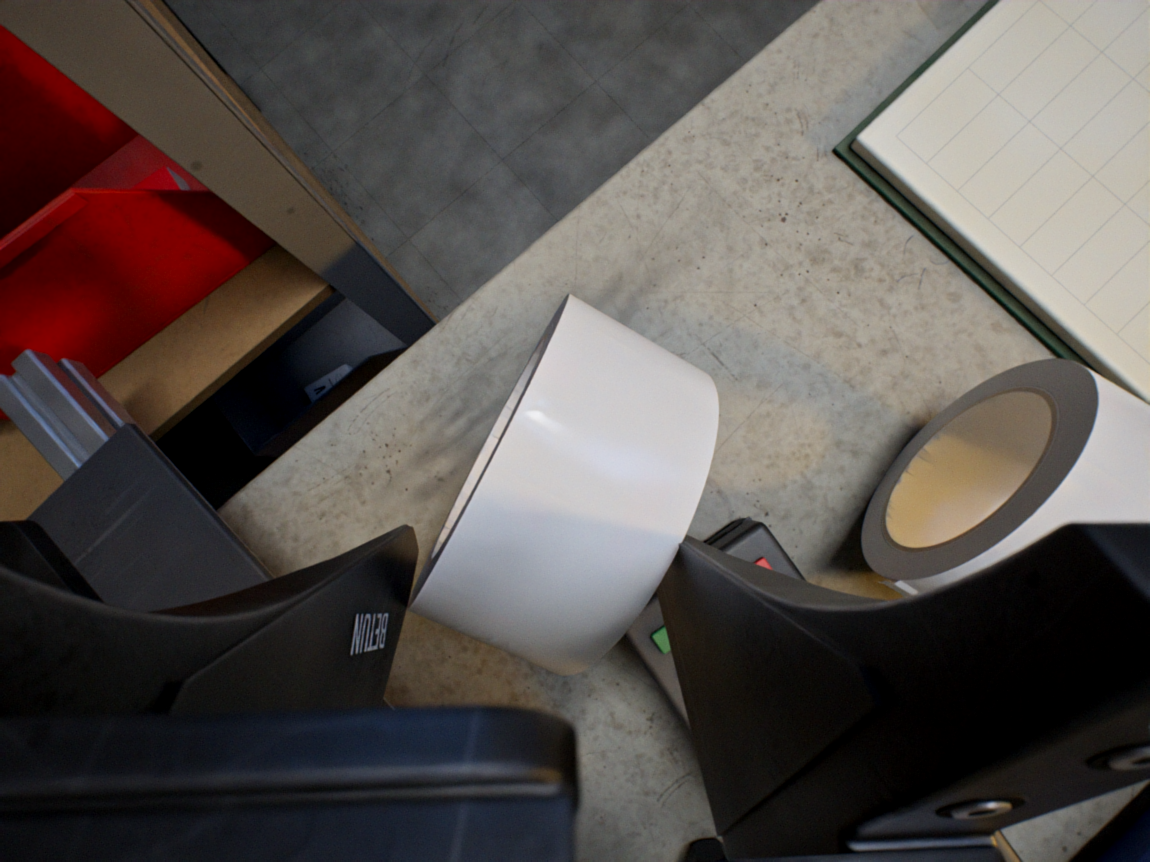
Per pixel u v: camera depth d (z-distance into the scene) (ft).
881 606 0.184
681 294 0.922
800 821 0.244
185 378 1.190
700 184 0.937
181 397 1.187
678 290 0.923
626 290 0.927
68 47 0.573
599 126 4.240
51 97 1.071
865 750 0.196
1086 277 0.854
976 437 0.793
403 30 4.383
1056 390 0.626
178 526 0.805
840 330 0.905
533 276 0.937
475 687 0.883
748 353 0.909
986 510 0.821
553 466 0.381
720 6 4.278
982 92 0.887
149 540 0.805
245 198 0.867
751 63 0.952
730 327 0.914
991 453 0.796
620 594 0.402
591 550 0.391
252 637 0.217
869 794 0.194
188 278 1.129
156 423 1.185
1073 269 0.856
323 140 4.334
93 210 0.889
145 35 0.610
